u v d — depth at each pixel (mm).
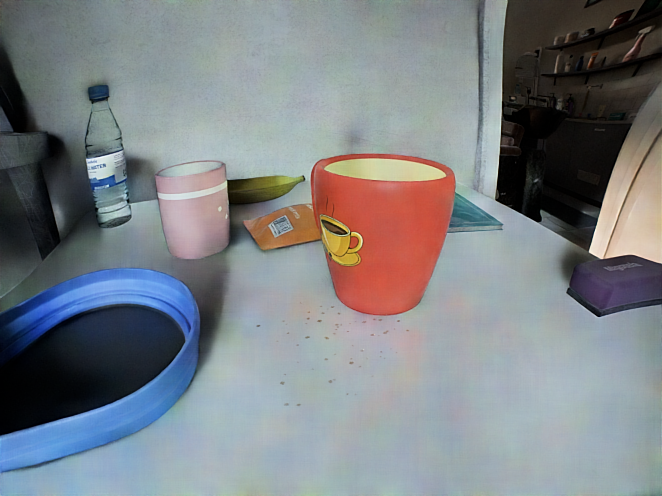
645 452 153
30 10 442
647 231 1015
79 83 488
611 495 136
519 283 322
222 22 520
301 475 156
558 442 156
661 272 261
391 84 650
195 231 362
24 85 469
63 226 577
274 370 231
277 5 531
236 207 541
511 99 4297
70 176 546
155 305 284
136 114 545
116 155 449
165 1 476
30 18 444
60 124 504
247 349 250
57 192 548
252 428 185
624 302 255
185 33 510
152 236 445
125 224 493
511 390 198
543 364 215
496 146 758
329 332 268
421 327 270
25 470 148
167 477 147
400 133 698
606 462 147
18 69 461
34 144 451
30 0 439
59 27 453
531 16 3791
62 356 216
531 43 3864
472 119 727
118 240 436
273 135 636
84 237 452
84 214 583
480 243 411
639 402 178
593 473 142
